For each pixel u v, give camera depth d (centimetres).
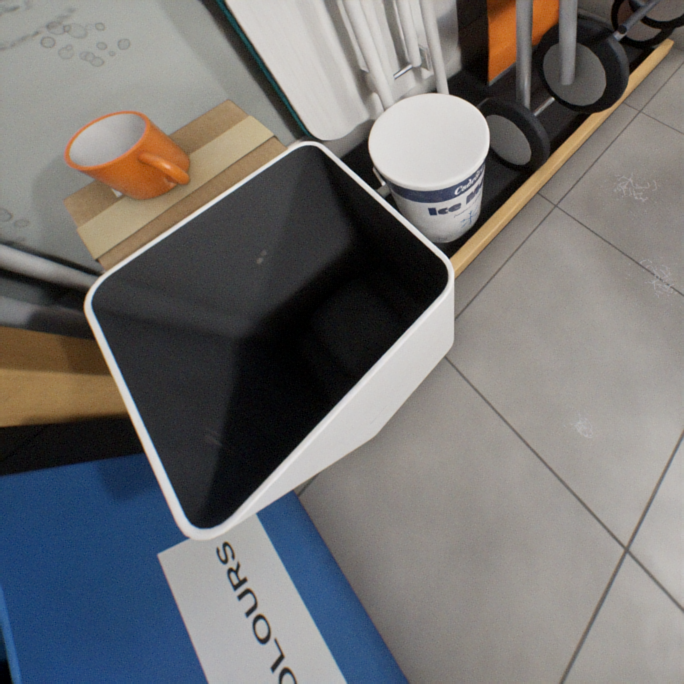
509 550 38.1
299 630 28.1
